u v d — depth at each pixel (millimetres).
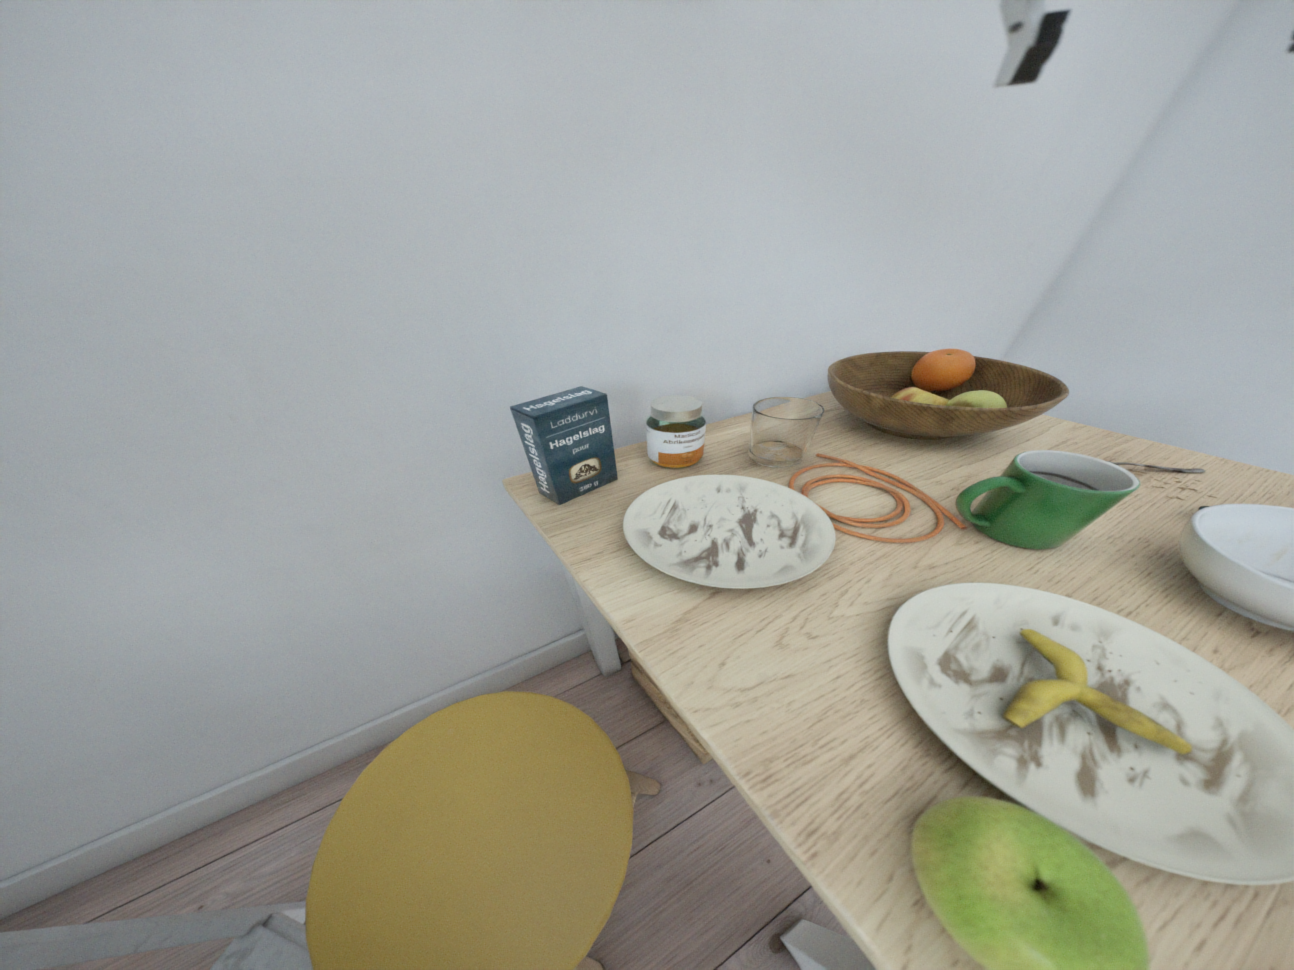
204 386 356
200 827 756
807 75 417
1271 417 784
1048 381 539
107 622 449
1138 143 747
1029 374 568
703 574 362
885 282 674
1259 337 755
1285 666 281
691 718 269
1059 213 774
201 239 300
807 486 484
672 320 532
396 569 589
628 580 374
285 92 275
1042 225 774
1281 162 664
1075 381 986
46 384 312
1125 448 535
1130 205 803
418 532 565
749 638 317
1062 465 383
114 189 269
